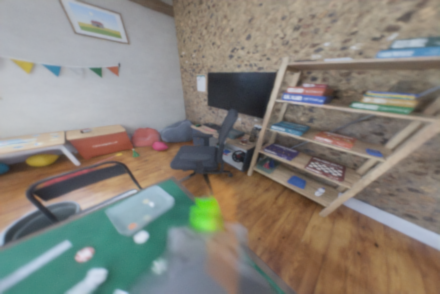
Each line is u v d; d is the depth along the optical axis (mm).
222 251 65
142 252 425
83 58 1647
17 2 1222
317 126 1310
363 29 890
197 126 2061
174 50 2253
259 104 1491
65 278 360
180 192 662
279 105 1483
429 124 652
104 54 1746
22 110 1546
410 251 1033
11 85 1417
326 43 1030
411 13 751
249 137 1819
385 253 1008
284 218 1225
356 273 886
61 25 1431
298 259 938
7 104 1460
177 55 2322
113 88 1982
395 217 1171
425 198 1017
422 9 728
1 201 1203
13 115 1523
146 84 2237
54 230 468
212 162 1289
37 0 1278
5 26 1242
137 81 2133
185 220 531
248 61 1511
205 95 2268
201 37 1819
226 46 1619
